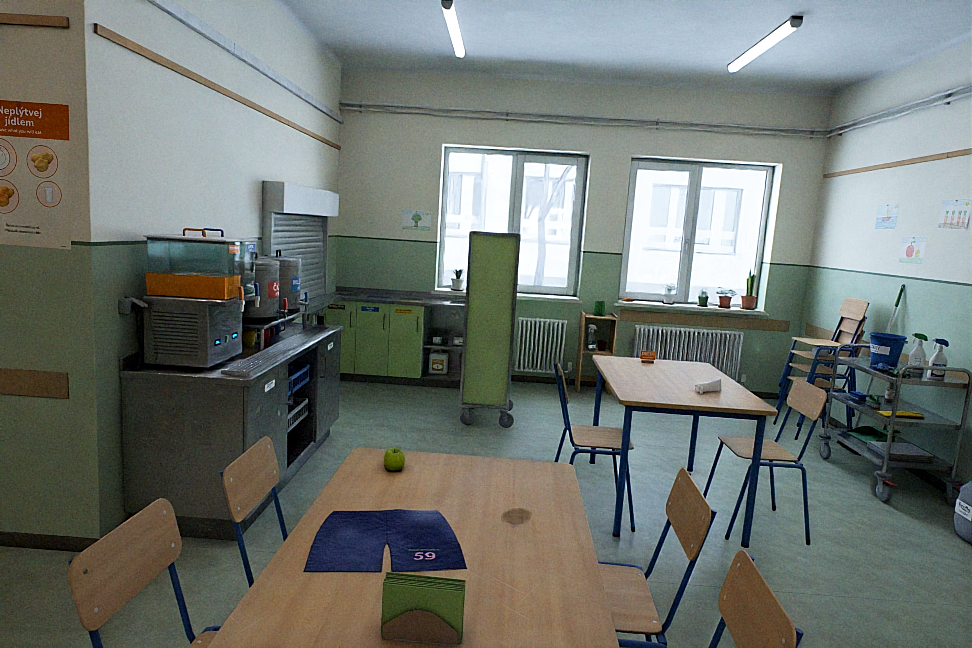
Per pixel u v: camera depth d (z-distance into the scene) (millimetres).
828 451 4814
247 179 4278
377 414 5297
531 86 6323
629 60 5578
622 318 6625
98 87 2692
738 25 4515
